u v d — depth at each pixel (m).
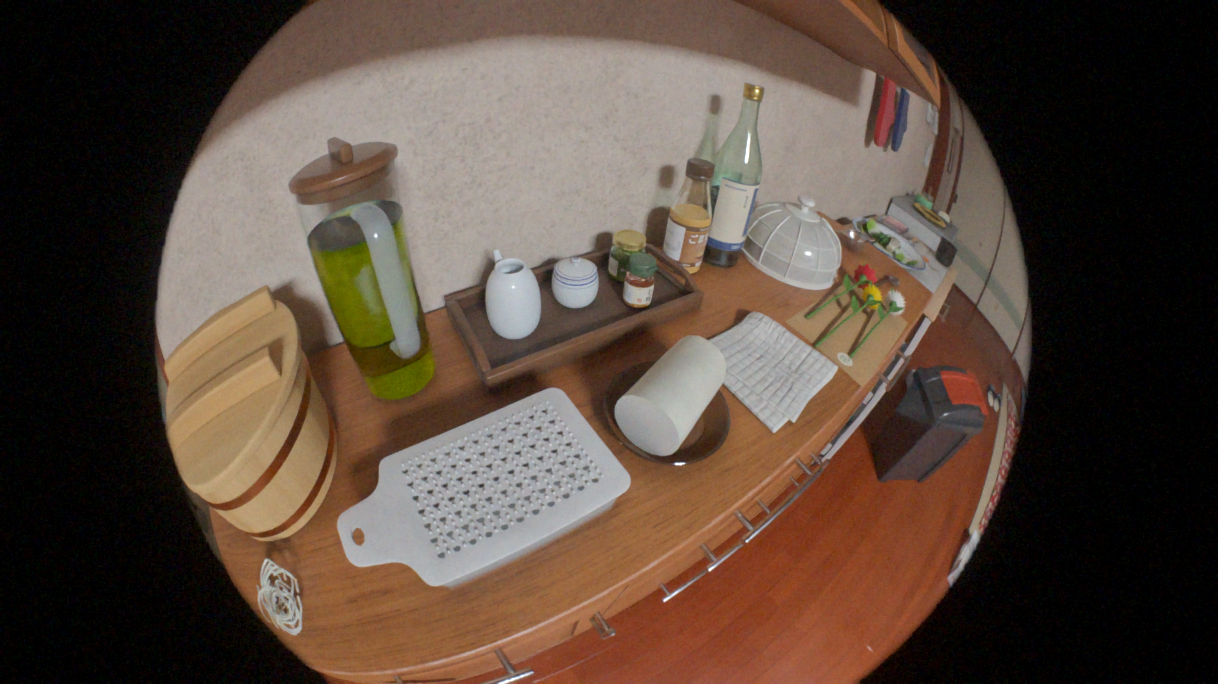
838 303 0.569
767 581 0.960
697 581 0.977
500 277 0.398
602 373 0.428
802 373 0.435
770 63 0.526
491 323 0.431
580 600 0.251
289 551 0.228
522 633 0.226
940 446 1.000
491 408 0.382
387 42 0.264
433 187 0.405
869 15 0.233
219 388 0.178
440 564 0.216
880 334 0.518
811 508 1.148
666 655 0.798
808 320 0.526
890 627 0.686
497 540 0.236
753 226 0.623
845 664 0.635
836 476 1.241
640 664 0.778
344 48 0.239
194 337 0.205
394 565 0.250
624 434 0.348
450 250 0.470
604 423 0.379
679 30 0.416
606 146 0.495
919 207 1.184
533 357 0.402
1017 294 1.689
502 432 0.302
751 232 0.625
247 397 0.203
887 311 0.571
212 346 0.228
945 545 0.883
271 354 0.214
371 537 0.220
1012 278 1.744
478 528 0.241
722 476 0.340
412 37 0.276
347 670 0.155
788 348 0.460
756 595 0.927
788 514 1.137
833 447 1.129
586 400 0.399
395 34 0.263
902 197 1.309
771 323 0.480
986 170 1.659
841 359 0.468
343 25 0.217
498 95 0.374
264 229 0.303
